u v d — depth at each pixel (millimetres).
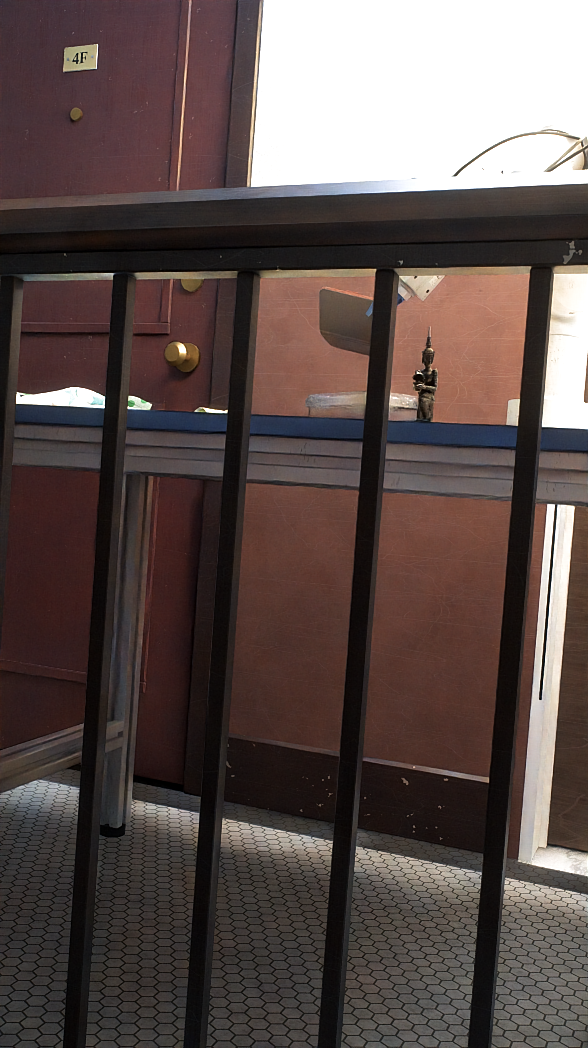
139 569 1959
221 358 2217
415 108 2061
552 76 1958
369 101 2098
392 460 1075
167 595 2300
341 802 858
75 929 960
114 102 2342
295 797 2164
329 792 2135
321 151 2138
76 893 959
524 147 1540
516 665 802
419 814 2061
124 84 2332
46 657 2425
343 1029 1315
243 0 2191
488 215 786
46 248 954
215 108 2245
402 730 2081
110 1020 1296
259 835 2027
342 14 2118
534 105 1971
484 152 1511
